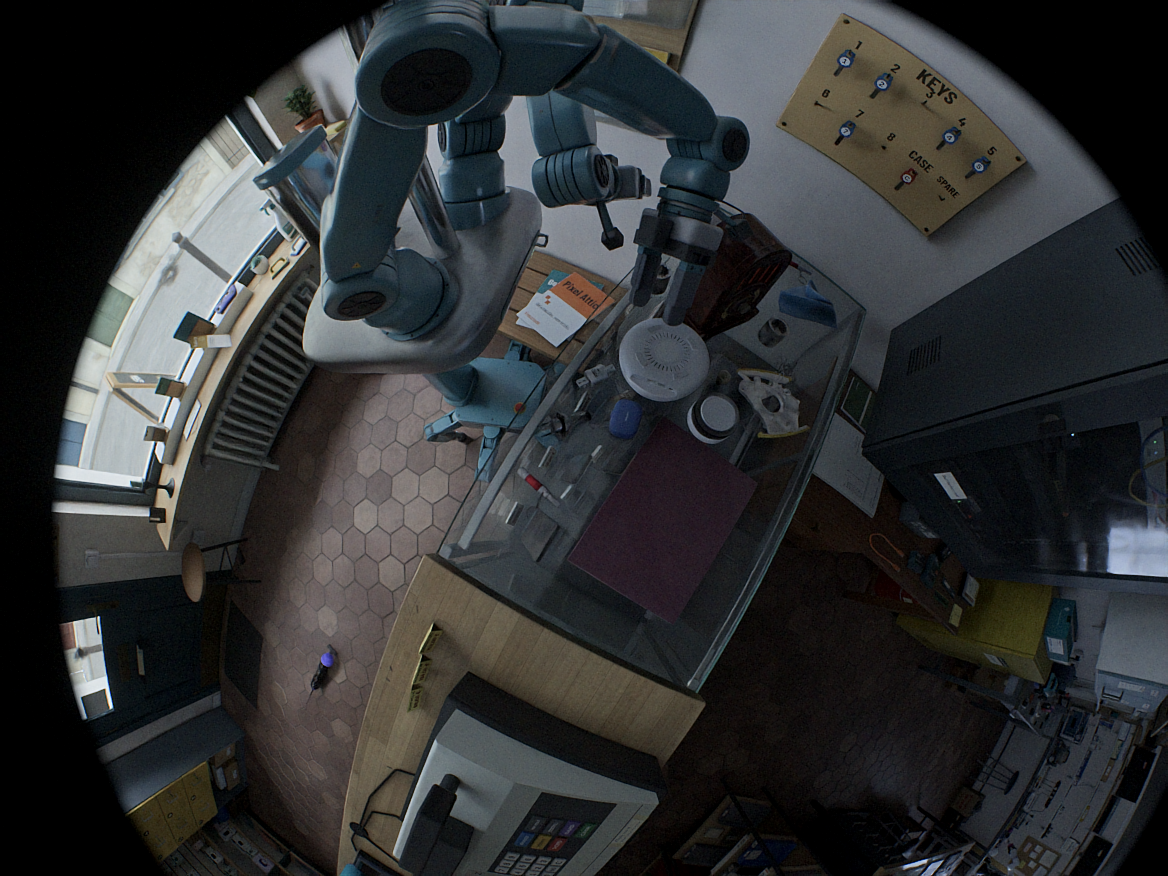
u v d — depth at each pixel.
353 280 0.224
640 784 0.424
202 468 0.715
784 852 1.113
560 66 0.071
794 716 1.619
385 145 0.086
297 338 0.963
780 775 1.614
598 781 0.398
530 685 0.498
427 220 0.321
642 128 0.160
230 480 0.933
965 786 2.084
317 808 1.123
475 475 1.149
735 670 1.558
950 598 0.921
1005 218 0.184
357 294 0.245
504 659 0.492
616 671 0.520
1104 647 0.412
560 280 0.979
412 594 0.469
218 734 0.809
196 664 0.792
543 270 0.973
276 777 1.066
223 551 0.931
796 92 0.205
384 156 0.096
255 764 1.027
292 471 1.196
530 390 1.158
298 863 0.906
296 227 0.206
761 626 1.579
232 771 0.842
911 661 1.781
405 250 0.300
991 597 1.103
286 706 1.146
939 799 1.988
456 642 0.480
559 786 0.349
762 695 1.584
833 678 1.659
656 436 0.526
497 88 0.078
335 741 1.205
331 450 1.245
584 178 0.210
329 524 1.247
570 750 0.426
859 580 1.682
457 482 1.364
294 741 1.138
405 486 1.322
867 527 0.841
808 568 1.623
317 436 1.226
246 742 1.027
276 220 0.447
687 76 0.246
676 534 0.530
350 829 0.412
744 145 0.185
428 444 1.340
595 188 0.223
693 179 0.213
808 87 0.184
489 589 0.519
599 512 0.512
